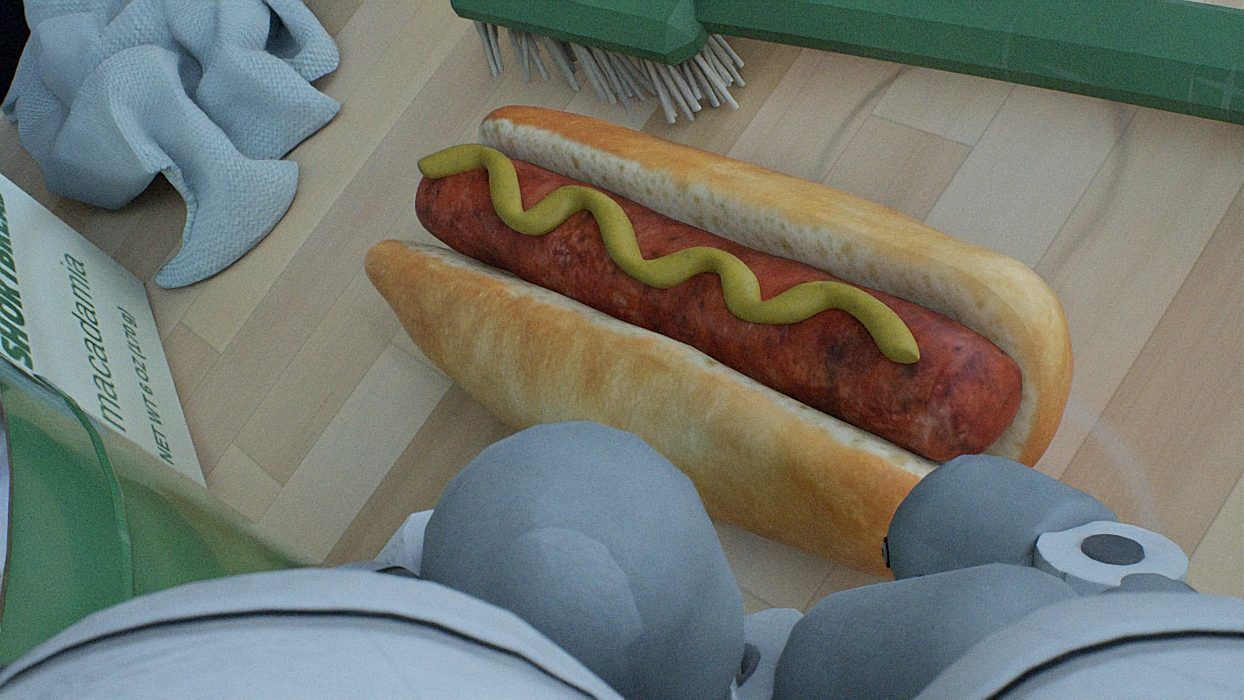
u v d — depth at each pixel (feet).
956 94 1.070
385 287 1.060
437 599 0.190
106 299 1.398
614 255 0.924
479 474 0.353
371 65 1.505
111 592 0.566
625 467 0.346
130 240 1.594
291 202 1.444
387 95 1.460
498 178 1.013
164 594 0.195
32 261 1.310
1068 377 0.826
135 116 1.405
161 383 1.368
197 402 1.375
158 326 1.476
